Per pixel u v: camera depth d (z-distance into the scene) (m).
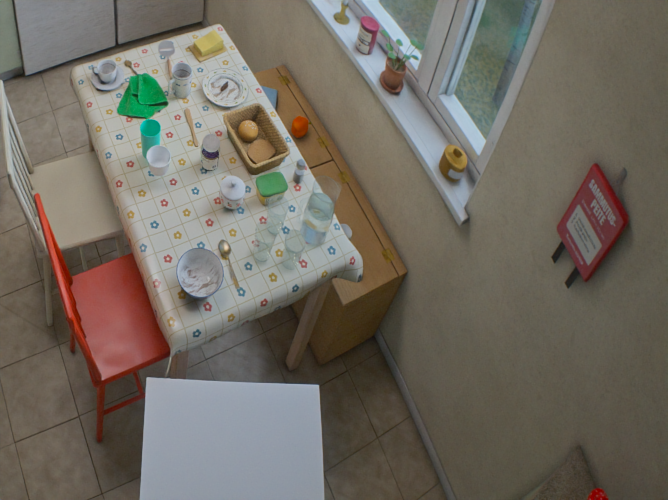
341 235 1.909
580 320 1.313
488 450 1.875
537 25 1.326
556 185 1.318
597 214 1.144
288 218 1.947
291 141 2.108
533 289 1.507
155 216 1.945
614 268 1.142
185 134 2.120
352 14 2.249
